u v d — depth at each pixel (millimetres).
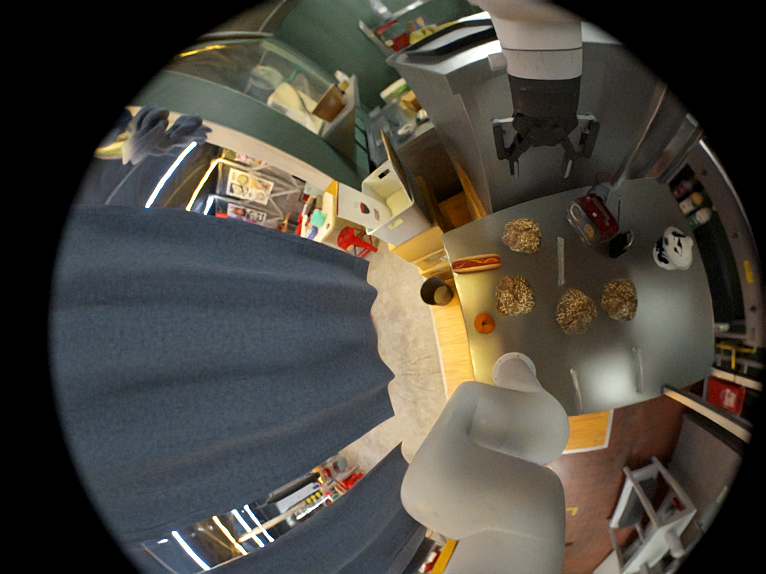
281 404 240
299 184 3007
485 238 403
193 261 129
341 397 329
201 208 1199
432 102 212
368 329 488
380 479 378
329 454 286
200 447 92
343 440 332
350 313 453
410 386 1785
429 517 75
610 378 220
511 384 231
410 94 474
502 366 362
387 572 225
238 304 211
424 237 677
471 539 55
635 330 176
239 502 104
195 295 140
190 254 126
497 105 98
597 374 245
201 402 130
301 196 1729
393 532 330
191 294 133
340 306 419
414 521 384
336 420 342
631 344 184
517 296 337
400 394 1875
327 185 545
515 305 348
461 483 84
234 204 1825
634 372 174
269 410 214
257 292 235
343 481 2335
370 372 445
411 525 367
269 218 2893
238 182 1429
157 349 76
